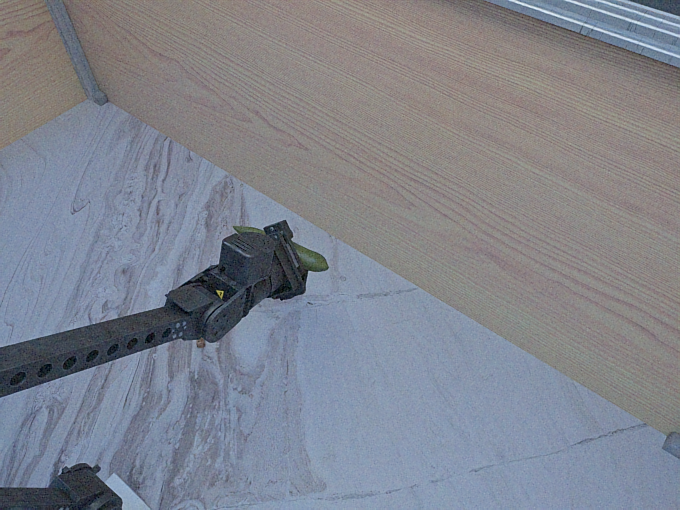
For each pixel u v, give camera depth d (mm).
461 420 980
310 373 1038
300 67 948
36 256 1215
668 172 654
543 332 992
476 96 757
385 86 851
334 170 1078
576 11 574
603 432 965
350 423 978
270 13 909
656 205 691
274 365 1049
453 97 783
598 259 805
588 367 975
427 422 978
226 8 972
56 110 1501
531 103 710
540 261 882
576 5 570
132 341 661
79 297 1147
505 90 722
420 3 719
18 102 1407
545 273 892
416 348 1068
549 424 974
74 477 722
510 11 650
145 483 918
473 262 990
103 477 925
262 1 903
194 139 1370
